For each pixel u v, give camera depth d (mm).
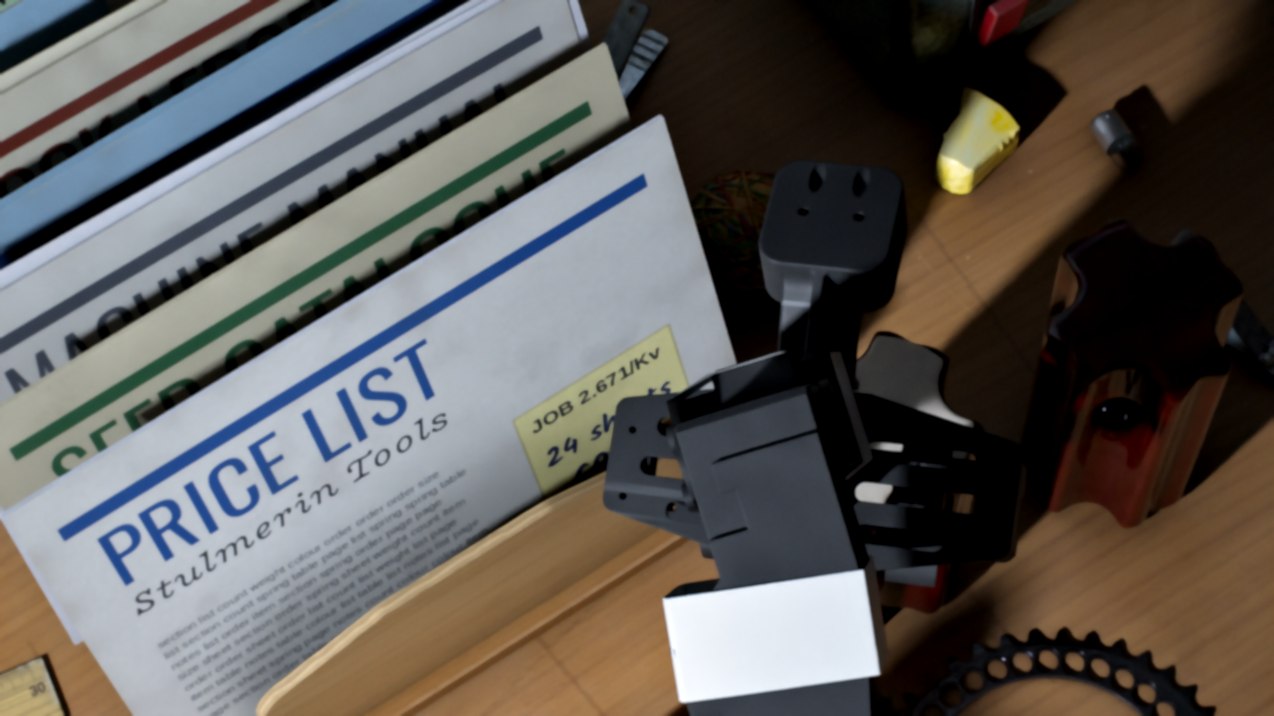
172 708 1095
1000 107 1260
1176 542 1188
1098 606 1176
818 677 844
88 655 1183
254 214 1063
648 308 1105
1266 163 1267
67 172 1043
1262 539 1187
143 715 1088
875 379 1063
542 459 1126
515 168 1073
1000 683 1160
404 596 1078
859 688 843
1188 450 1131
